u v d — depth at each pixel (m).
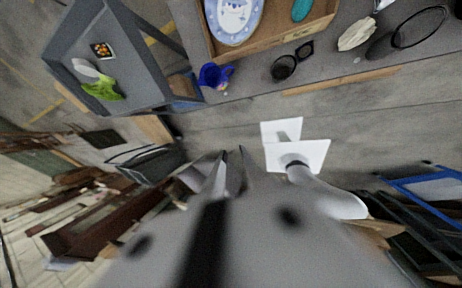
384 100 0.820
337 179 1.455
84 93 0.658
